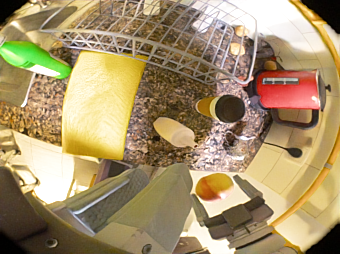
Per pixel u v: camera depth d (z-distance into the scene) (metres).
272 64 0.266
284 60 0.283
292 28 0.094
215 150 0.349
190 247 0.181
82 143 0.248
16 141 0.851
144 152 0.297
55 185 1.138
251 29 0.210
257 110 0.349
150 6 0.161
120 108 0.248
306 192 0.149
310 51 0.133
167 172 0.071
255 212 0.104
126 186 0.078
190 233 0.466
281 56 0.271
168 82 0.259
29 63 0.078
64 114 0.219
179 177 0.060
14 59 0.051
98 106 0.235
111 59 0.209
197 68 0.241
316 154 0.191
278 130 0.359
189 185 0.077
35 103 0.194
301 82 0.157
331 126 0.155
